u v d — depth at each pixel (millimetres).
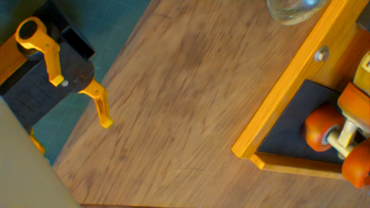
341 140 777
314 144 790
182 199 768
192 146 713
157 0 545
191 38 603
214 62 647
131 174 672
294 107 761
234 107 719
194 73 637
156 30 566
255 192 880
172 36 584
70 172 608
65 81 460
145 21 551
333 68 771
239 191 848
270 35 680
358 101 729
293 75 729
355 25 744
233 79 685
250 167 827
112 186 664
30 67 438
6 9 450
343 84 813
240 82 697
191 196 777
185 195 767
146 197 717
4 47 456
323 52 723
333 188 1058
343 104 742
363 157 740
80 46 484
